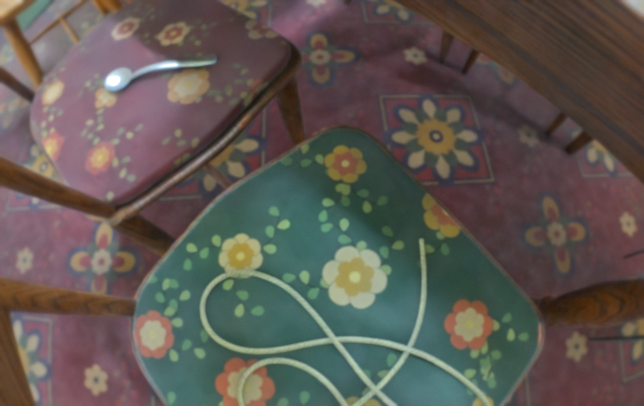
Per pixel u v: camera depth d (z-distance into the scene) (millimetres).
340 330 322
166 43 463
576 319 366
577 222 836
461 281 339
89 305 257
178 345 312
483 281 338
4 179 208
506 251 808
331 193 374
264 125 936
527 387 682
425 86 993
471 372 304
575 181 883
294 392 299
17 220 824
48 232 813
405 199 372
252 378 303
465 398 295
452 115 956
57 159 391
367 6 1131
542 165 900
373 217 364
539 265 793
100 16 1156
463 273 342
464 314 326
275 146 912
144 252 801
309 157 390
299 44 1053
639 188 878
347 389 300
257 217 363
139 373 691
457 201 857
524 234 824
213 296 332
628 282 293
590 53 166
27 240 802
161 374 300
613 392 656
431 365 308
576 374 685
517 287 353
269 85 451
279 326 322
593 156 917
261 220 362
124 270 782
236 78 433
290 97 536
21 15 1192
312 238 356
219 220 362
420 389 299
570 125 957
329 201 371
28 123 959
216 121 408
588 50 166
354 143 397
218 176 693
